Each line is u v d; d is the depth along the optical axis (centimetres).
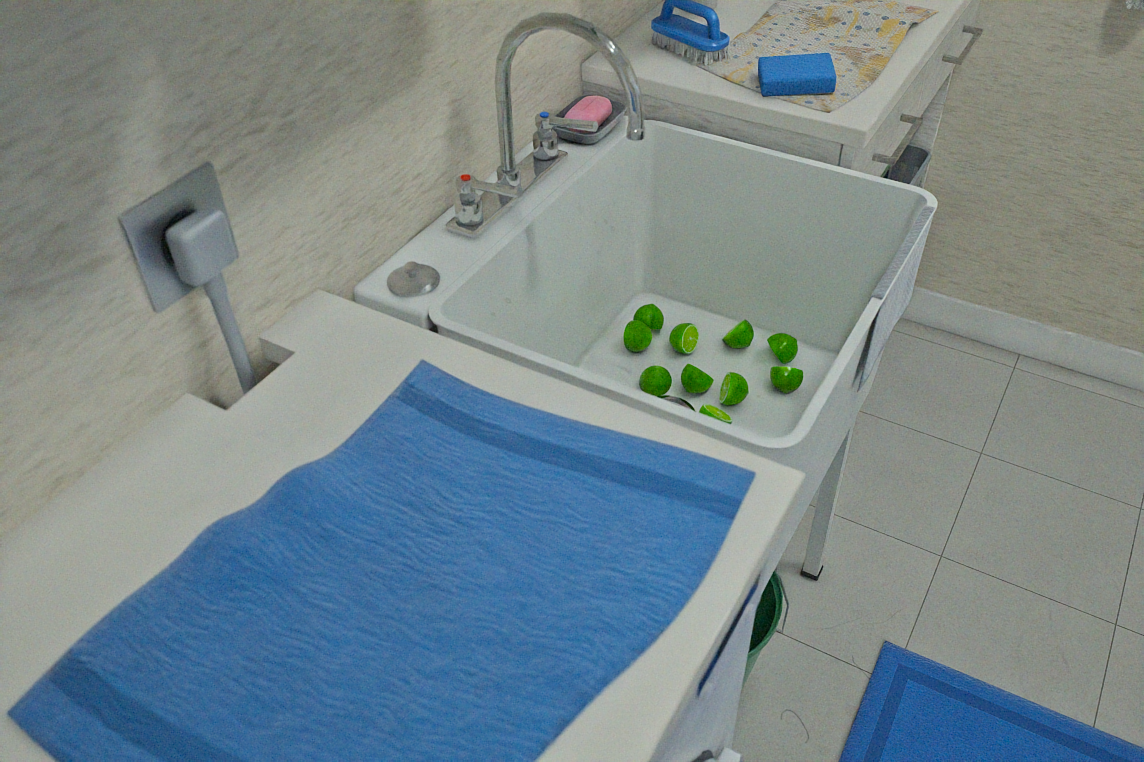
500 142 138.7
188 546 91.8
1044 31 203.8
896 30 167.4
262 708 80.9
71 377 95.7
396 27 120.1
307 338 116.3
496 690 81.7
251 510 94.8
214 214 99.6
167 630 86.4
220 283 103.3
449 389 108.6
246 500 98.0
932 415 233.6
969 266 243.3
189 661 84.2
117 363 100.0
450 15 128.5
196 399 108.9
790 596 196.8
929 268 249.1
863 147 146.2
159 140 95.5
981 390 239.7
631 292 176.6
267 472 100.7
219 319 106.1
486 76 140.2
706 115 157.0
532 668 83.1
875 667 183.9
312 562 91.4
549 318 152.4
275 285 116.5
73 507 97.7
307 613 87.6
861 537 207.4
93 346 96.7
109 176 92.0
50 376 93.6
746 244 163.0
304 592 89.2
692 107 157.4
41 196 86.7
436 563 91.4
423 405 106.8
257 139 106.5
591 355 167.0
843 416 141.3
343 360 113.3
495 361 112.8
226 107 101.4
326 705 81.1
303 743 78.6
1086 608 193.7
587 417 105.9
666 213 167.7
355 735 79.1
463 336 122.6
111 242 94.6
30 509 96.6
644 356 166.6
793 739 174.6
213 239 100.0
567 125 144.3
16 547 94.1
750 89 154.5
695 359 165.9
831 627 191.4
